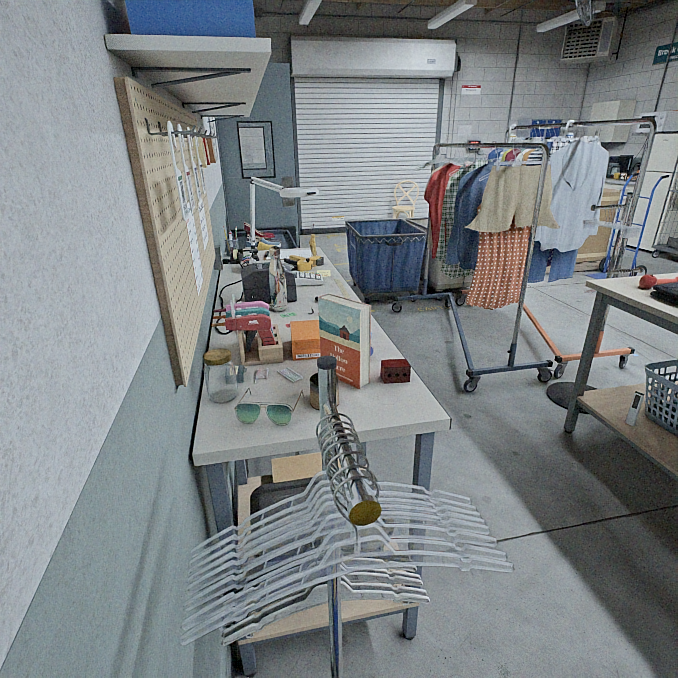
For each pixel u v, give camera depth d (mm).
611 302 2084
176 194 1043
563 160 2971
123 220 663
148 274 786
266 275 1797
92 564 430
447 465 2249
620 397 2353
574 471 2194
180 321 922
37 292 379
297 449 1019
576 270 5424
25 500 329
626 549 1775
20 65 390
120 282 617
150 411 701
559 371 3015
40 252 392
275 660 1414
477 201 2866
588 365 2292
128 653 501
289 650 1442
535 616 1532
